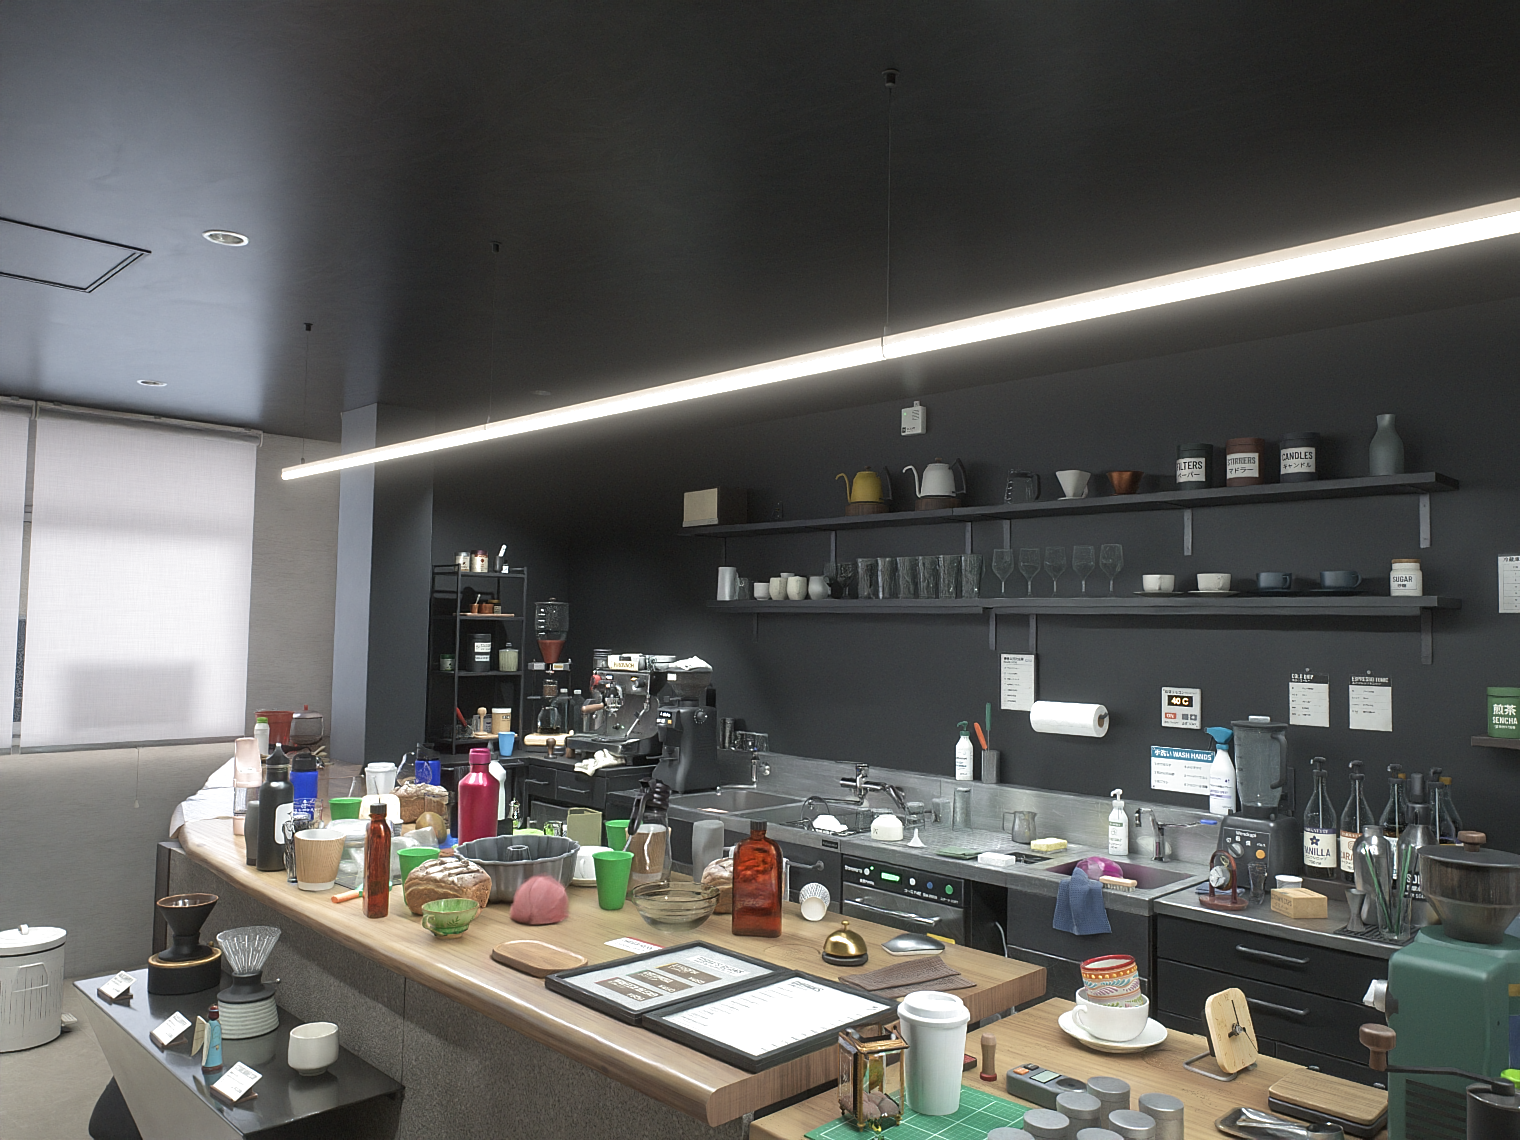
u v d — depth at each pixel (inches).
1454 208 90.24
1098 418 145.50
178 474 197.19
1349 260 49.80
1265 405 130.37
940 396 163.75
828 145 80.54
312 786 120.21
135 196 92.72
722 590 184.66
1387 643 119.96
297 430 206.84
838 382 158.26
